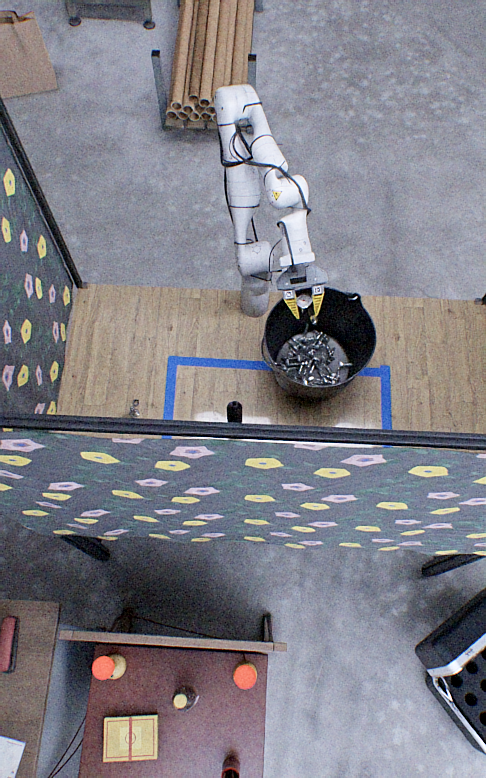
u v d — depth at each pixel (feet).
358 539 5.672
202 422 3.159
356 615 8.433
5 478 4.109
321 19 12.319
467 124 11.402
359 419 6.659
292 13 12.374
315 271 5.583
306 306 5.818
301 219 5.385
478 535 5.119
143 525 5.517
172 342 6.970
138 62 11.910
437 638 6.711
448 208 10.754
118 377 6.821
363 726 7.965
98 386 6.783
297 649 8.282
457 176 10.993
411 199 10.818
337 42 12.105
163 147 11.200
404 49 12.045
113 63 11.900
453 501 4.089
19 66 11.117
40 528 5.829
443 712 8.023
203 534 5.819
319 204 10.777
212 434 3.146
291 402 6.724
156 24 12.260
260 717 6.084
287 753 7.857
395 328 7.038
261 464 3.500
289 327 6.799
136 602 8.484
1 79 11.250
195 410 6.689
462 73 11.834
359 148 11.203
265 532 5.604
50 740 6.200
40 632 6.001
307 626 8.382
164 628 8.369
